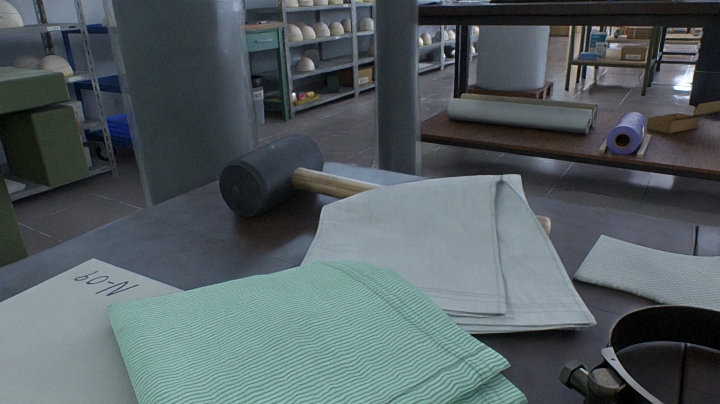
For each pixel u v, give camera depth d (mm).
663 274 362
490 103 2986
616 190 2639
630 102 4563
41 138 980
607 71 6214
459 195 427
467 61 3569
